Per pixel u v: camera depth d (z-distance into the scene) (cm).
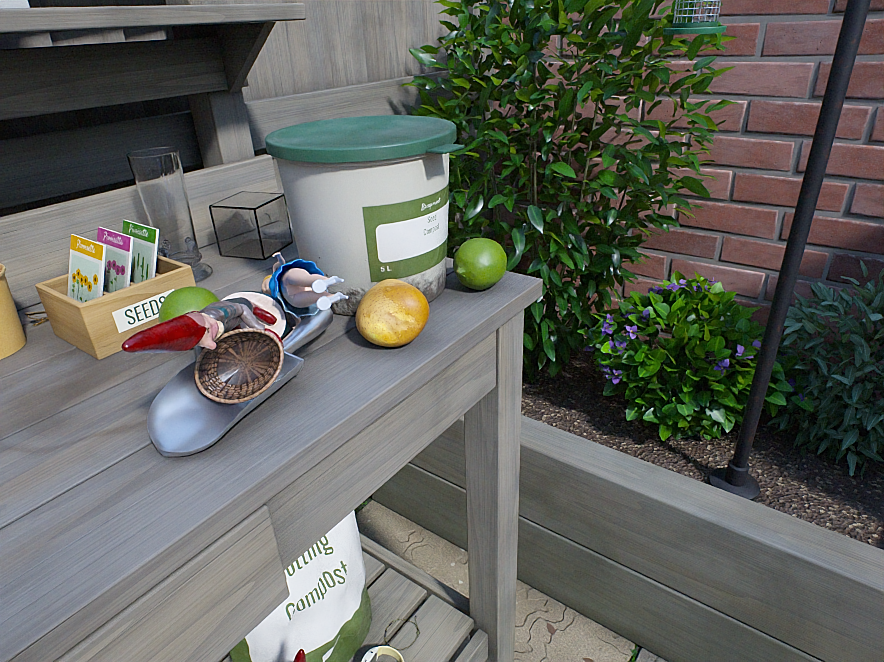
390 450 59.9
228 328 49.6
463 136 157.8
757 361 99.1
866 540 99.5
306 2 108.3
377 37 124.6
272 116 105.7
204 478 44.0
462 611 106.1
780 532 95.1
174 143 92.7
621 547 112.8
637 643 120.8
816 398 114.0
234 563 43.8
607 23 118.0
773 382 120.1
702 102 117.5
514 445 84.1
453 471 134.5
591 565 119.5
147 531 39.6
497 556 90.6
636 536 109.3
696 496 102.8
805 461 117.3
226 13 70.7
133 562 37.3
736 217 136.0
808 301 123.8
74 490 43.5
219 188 89.9
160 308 60.0
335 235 61.7
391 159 57.5
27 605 34.9
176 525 40.0
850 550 91.4
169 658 41.1
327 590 86.8
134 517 40.8
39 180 79.2
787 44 117.4
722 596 103.1
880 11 107.4
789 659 99.8
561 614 128.3
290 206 64.2
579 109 147.5
